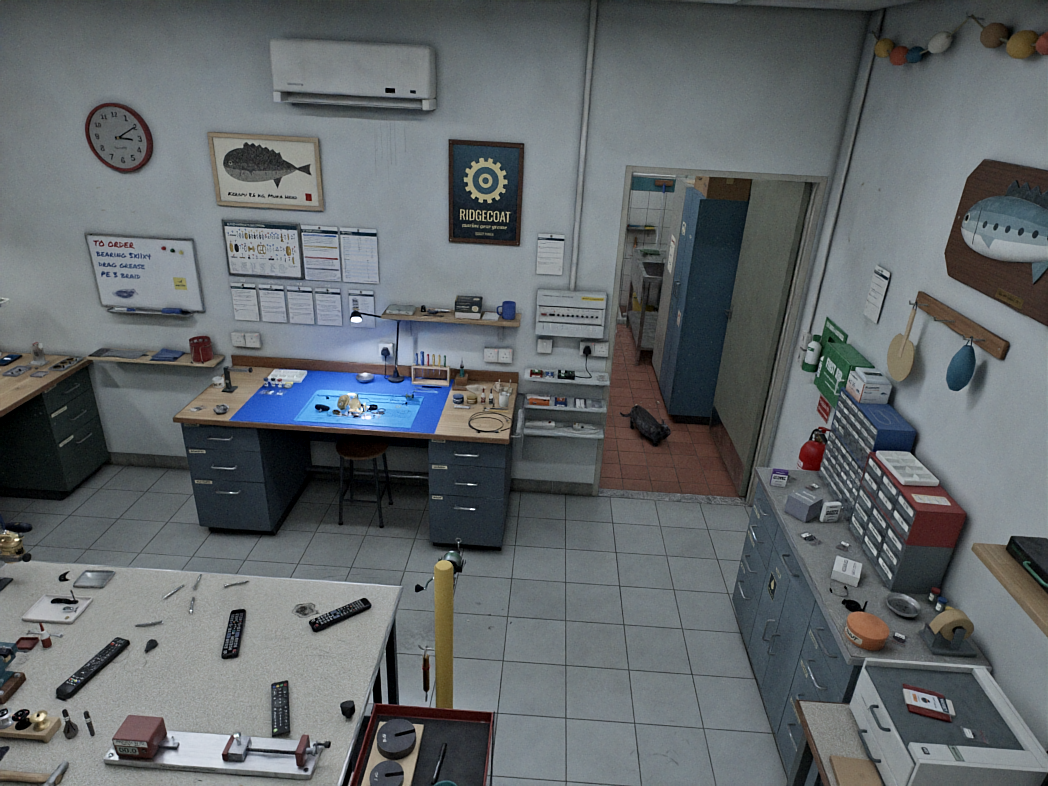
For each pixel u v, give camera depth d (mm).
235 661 2193
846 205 3523
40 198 3964
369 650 2261
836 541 2766
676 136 3664
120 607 2384
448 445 3691
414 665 3240
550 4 3434
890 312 2998
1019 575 1815
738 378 4886
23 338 4342
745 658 3379
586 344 4146
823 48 3459
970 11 2544
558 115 3648
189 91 3684
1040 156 2125
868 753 1993
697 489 4776
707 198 4955
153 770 1844
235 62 3613
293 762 1861
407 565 3894
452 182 3798
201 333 4271
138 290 4158
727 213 4965
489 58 3549
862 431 2836
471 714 2034
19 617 2319
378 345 4249
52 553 3842
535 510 4450
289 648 2252
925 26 2857
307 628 2336
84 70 3664
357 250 3993
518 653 3339
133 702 2035
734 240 5043
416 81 3429
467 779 1874
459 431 3677
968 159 2498
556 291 4000
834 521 2894
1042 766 1796
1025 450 2109
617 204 3826
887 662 2103
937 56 2750
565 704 3081
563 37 3493
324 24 3519
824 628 2456
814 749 2063
